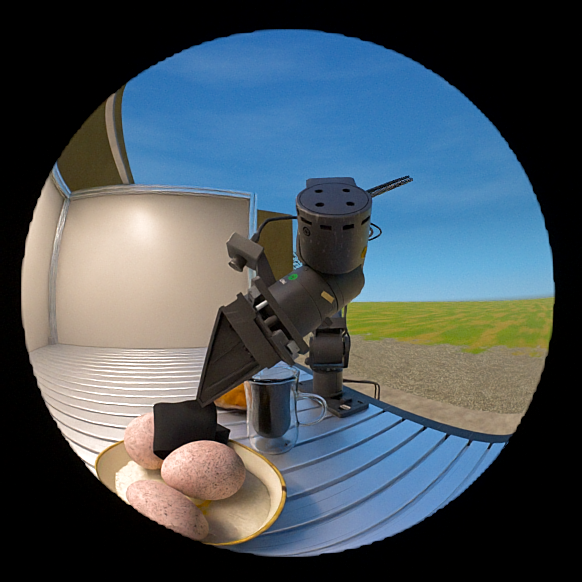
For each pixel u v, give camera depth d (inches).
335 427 12.25
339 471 7.89
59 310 25.23
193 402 7.17
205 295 39.13
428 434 9.36
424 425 10.63
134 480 4.19
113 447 5.13
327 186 6.68
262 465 6.64
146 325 34.07
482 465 3.75
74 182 28.89
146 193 34.07
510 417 30.62
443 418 53.40
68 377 13.22
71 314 26.81
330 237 6.05
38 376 7.85
